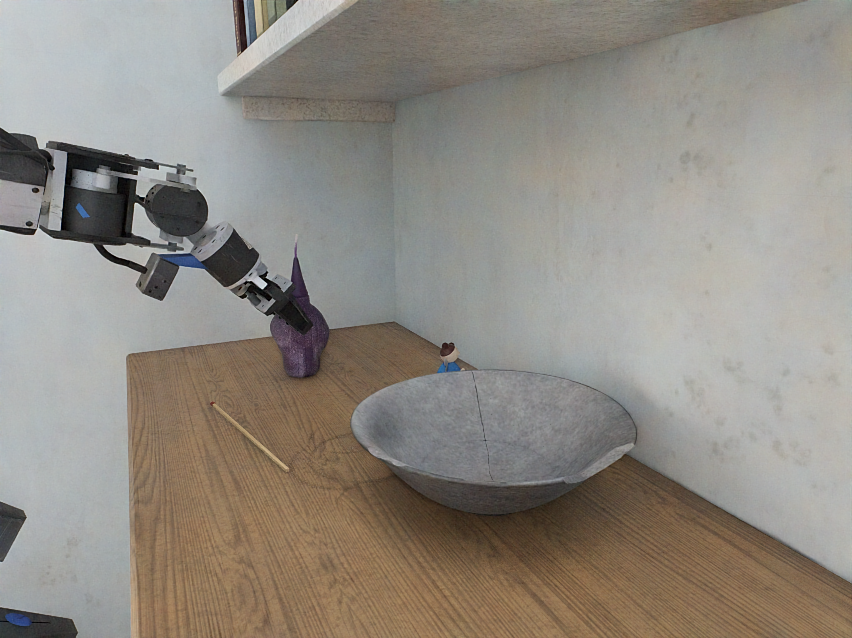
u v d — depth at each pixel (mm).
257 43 606
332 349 896
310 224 960
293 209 944
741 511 471
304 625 362
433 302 918
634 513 473
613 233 559
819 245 395
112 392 892
